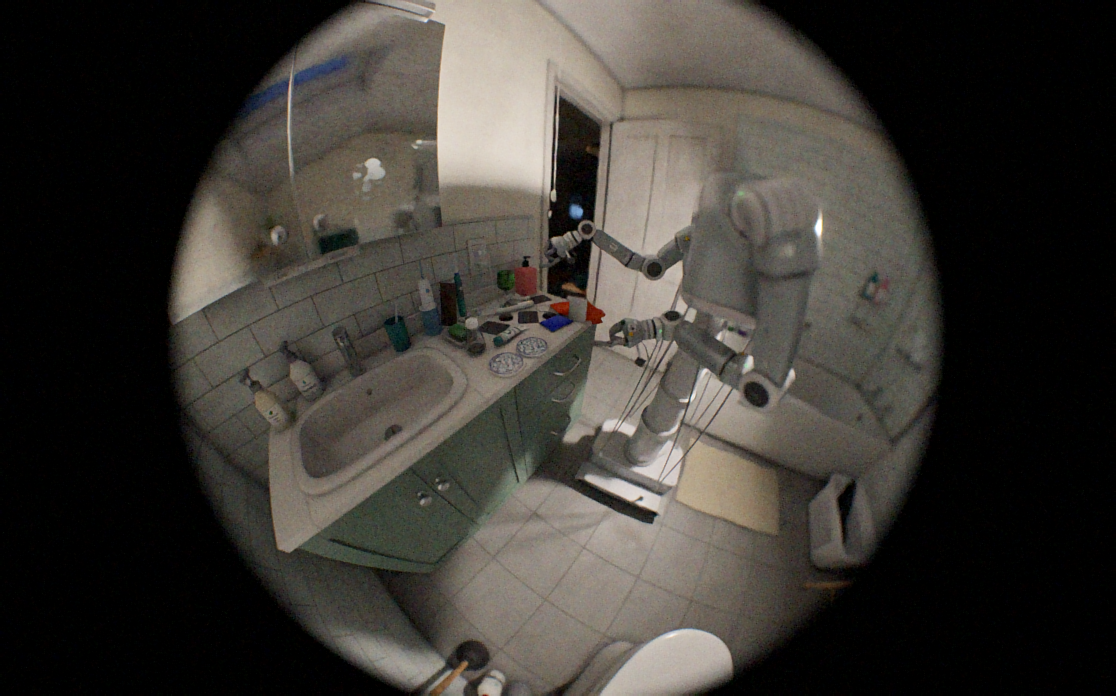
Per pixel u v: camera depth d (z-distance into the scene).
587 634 0.373
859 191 0.425
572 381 0.899
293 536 0.116
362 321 0.514
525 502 0.909
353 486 0.239
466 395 0.471
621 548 0.705
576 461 1.129
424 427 0.374
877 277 0.514
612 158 1.311
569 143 2.643
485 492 0.652
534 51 0.493
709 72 0.599
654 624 0.374
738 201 0.230
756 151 0.808
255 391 0.207
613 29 0.469
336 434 0.387
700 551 0.623
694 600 0.425
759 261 0.225
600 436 1.029
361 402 0.459
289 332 0.328
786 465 0.883
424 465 0.374
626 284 1.729
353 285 0.460
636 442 0.847
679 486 0.944
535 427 0.781
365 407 0.469
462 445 0.475
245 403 0.221
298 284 0.324
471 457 0.521
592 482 0.906
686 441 1.210
